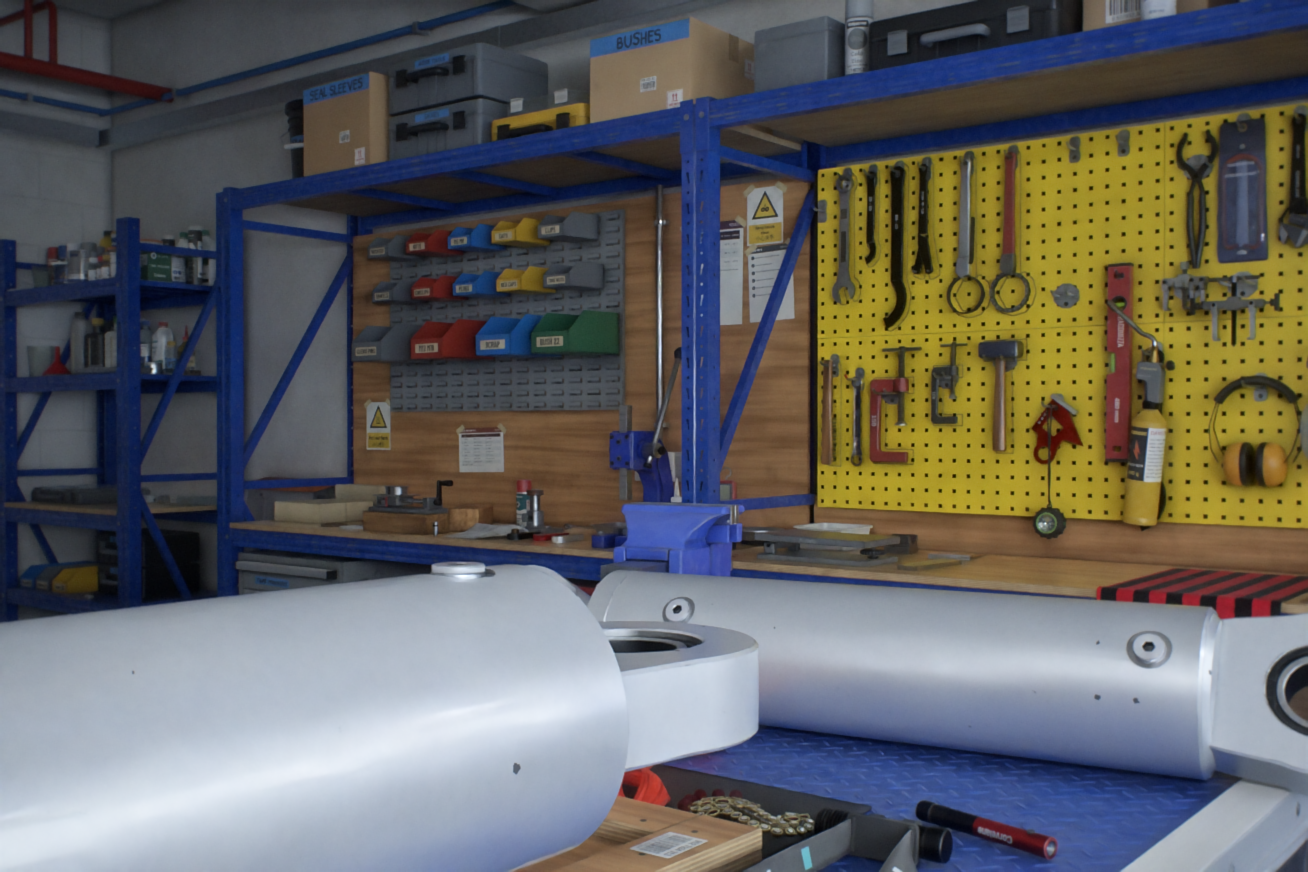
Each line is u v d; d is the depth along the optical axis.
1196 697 1.151
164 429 5.788
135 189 5.913
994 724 1.247
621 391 4.063
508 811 0.604
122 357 5.013
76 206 5.911
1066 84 2.972
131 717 0.474
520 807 0.610
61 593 5.418
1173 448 3.042
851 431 3.562
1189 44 2.518
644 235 4.018
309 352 5.158
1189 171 3.000
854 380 3.539
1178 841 1.027
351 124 4.122
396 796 0.548
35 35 5.761
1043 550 3.254
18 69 5.206
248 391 5.406
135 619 0.524
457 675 0.591
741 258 3.798
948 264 3.383
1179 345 3.032
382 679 0.561
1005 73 2.740
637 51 3.419
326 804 0.520
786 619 1.360
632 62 3.429
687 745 0.715
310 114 4.258
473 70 3.832
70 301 5.892
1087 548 3.186
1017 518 3.295
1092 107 3.188
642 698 0.692
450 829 0.576
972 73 2.788
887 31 2.932
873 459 3.483
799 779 1.218
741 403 3.376
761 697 1.366
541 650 0.637
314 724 0.525
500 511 4.406
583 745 0.639
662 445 3.605
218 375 4.473
